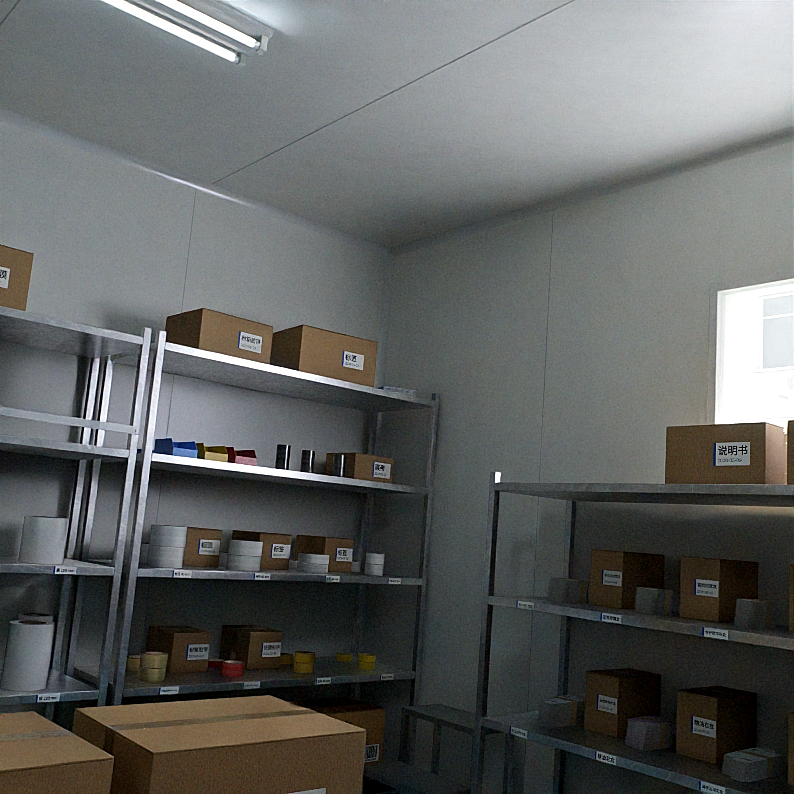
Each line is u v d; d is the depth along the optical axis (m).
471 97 3.103
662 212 3.533
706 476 2.743
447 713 3.706
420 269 4.633
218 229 4.135
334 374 3.992
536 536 3.753
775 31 2.581
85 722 1.833
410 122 3.327
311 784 1.797
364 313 4.697
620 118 3.170
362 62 2.928
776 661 2.905
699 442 2.780
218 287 4.115
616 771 3.286
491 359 4.129
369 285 4.733
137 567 3.203
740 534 3.069
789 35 2.595
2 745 1.553
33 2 2.729
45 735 1.644
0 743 1.565
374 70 2.973
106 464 3.699
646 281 3.538
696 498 2.852
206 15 2.645
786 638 2.371
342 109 3.266
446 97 3.117
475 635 3.927
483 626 3.196
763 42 2.640
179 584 3.883
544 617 3.653
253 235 4.263
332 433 4.501
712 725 2.712
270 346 3.805
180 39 2.874
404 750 3.732
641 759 2.680
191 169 3.937
